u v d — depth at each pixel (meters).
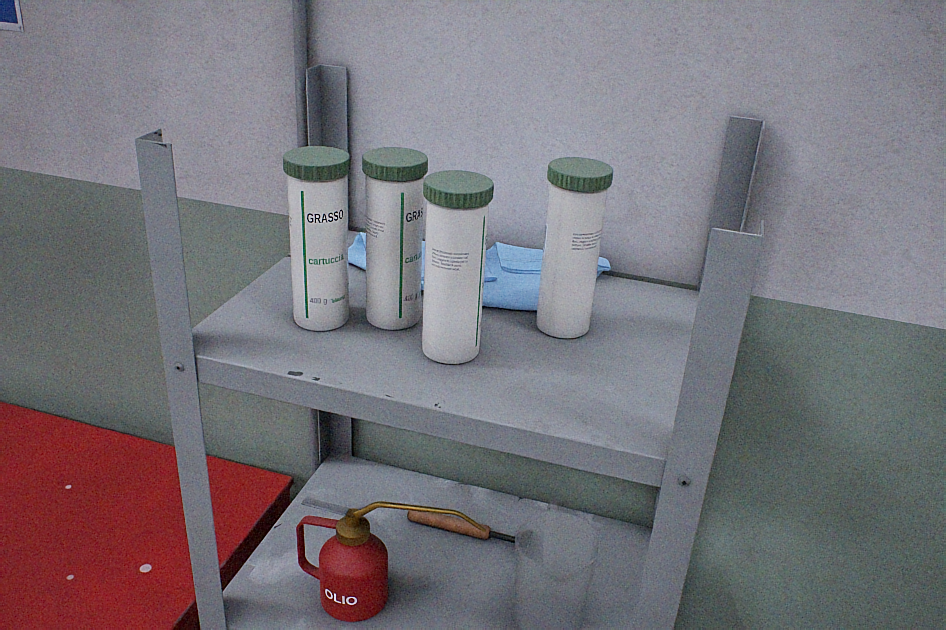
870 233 0.899
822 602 1.120
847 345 0.960
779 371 0.997
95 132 1.136
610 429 0.718
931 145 0.845
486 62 0.942
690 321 0.901
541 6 0.898
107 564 1.068
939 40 0.803
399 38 0.959
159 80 1.073
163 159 0.699
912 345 0.938
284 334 0.829
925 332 0.927
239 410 1.278
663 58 0.885
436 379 0.772
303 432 1.259
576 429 0.715
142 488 1.200
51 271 1.269
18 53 1.118
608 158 0.948
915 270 0.902
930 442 0.980
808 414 1.010
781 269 0.945
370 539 0.956
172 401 0.817
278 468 1.306
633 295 0.949
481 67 0.946
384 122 1.008
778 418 1.024
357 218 1.075
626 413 0.740
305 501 0.947
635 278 1.000
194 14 1.019
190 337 0.774
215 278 1.183
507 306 0.893
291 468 1.298
